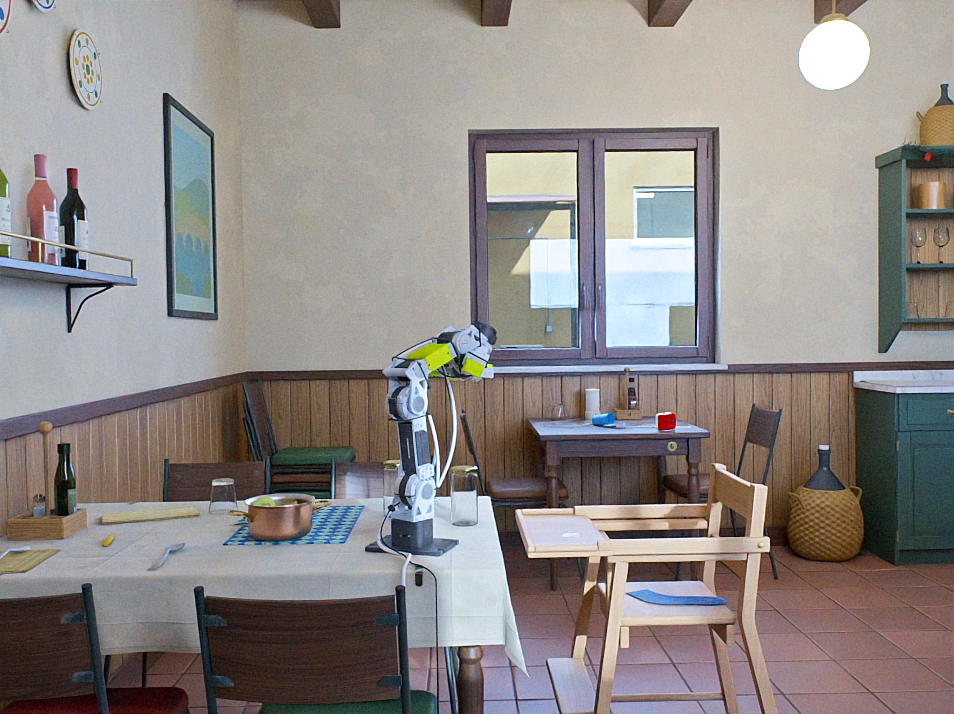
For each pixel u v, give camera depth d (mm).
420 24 4982
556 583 4289
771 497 5105
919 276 5067
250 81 4974
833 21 3576
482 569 1854
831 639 3576
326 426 5044
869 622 3770
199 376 4109
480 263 5123
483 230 5118
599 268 5137
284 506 2079
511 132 5099
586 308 5096
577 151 5149
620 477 5086
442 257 5025
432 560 1928
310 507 2147
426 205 5014
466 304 5036
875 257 5072
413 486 2008
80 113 2836
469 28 4988
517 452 5069
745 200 5047
